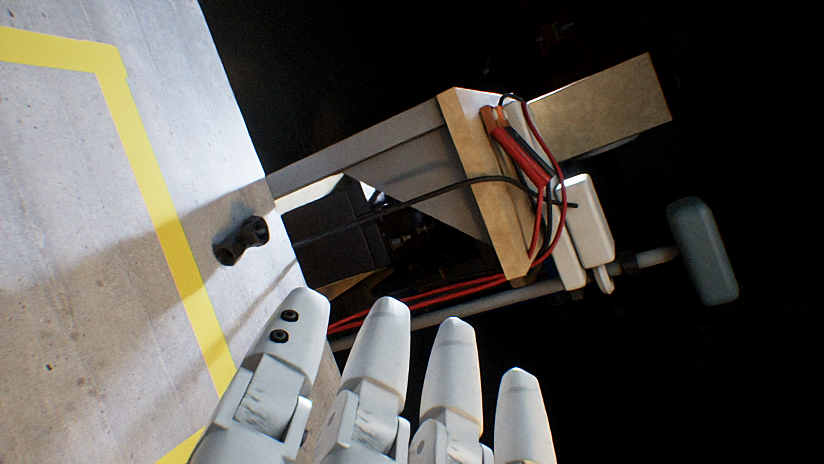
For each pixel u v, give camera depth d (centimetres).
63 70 52.9
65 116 51.5
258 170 75.3
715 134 439.7
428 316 111.4
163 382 51.6
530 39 409.5
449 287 93.8
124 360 48.8
